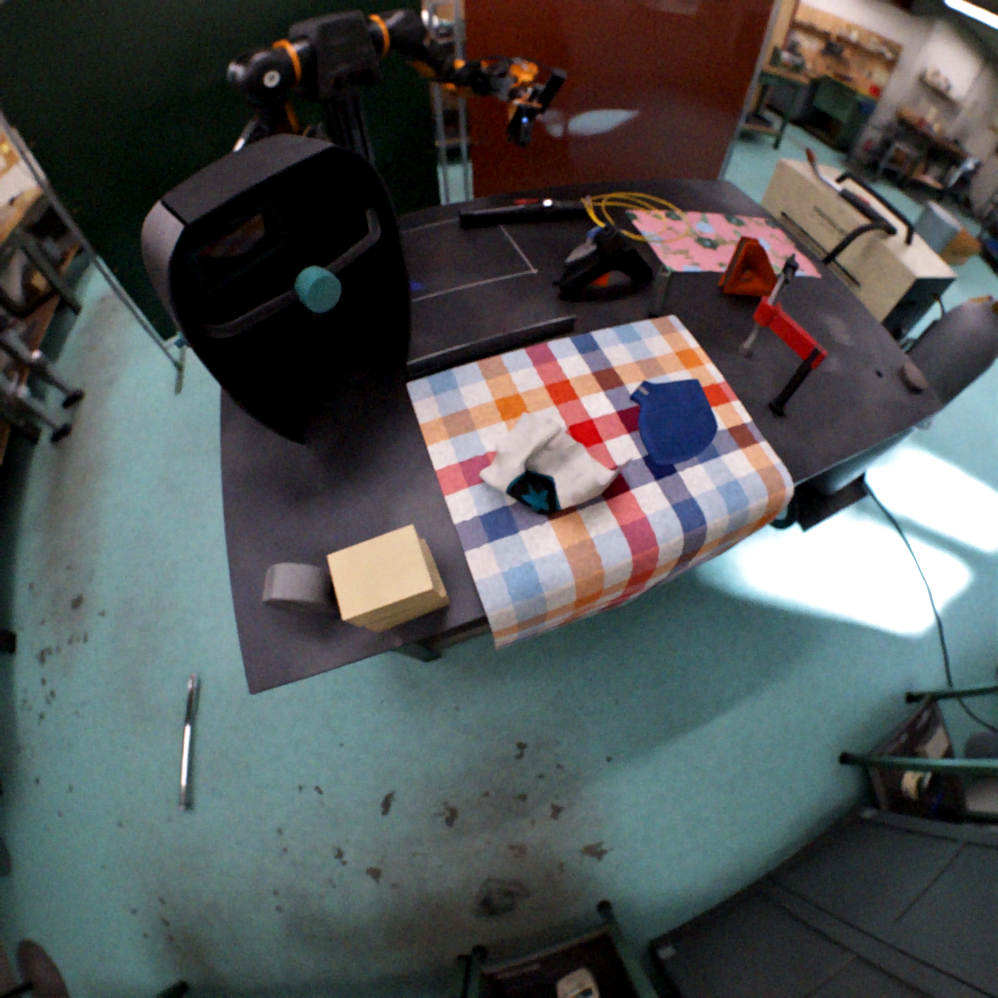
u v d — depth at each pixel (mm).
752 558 1343
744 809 1031
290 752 1090
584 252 633
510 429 498
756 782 1062
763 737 1115
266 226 1310
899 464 1515
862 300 790
